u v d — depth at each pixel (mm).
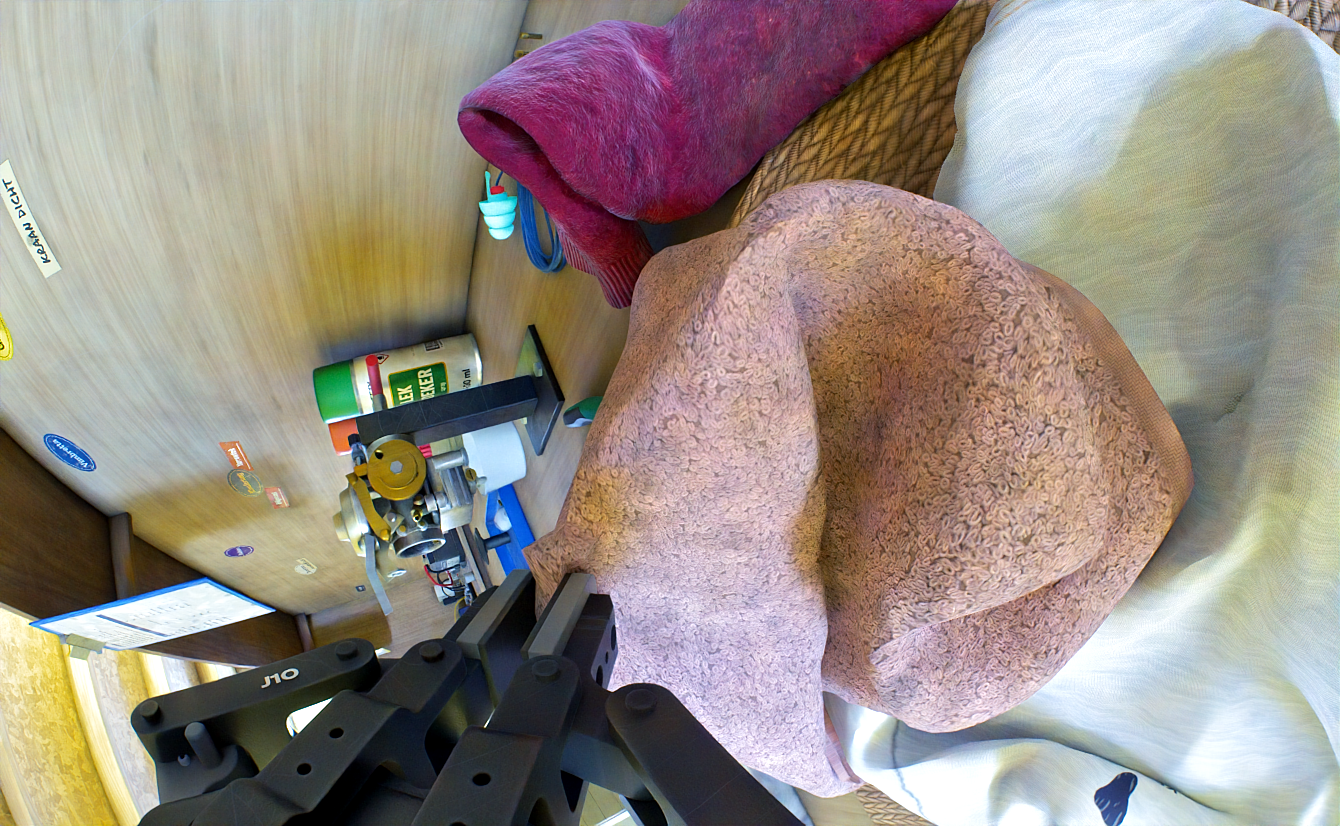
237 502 610
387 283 462
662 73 180
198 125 200
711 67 162
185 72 162
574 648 94
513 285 406
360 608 1512
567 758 73
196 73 169
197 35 149
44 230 128
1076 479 64
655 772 57
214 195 254
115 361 273
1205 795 53
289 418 538
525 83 144
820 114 137
